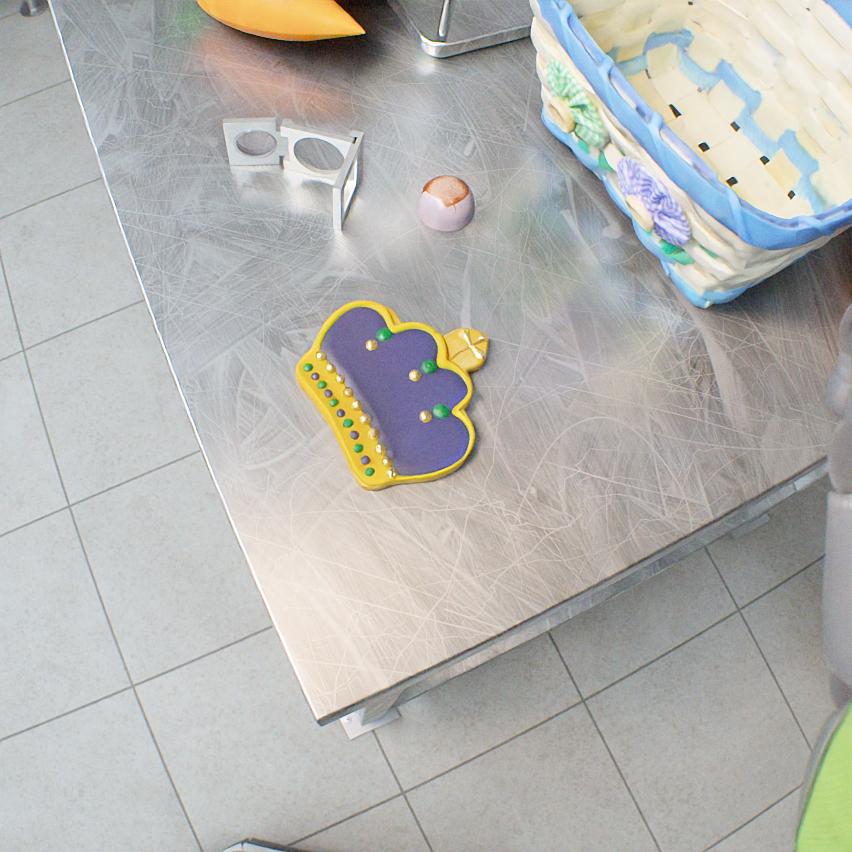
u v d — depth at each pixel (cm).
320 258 39.0
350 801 111.0
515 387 37.3
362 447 34.7
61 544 121.1
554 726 117.4
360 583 33.4
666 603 125.8
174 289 37.8
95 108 41.7
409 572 33.8
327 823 109.5
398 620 33.0
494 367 37.6
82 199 145.2
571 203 41.6
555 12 31.5
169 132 41.4
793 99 39.4
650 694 120.2
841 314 40.7
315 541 33.9
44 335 134.1
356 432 34.9
